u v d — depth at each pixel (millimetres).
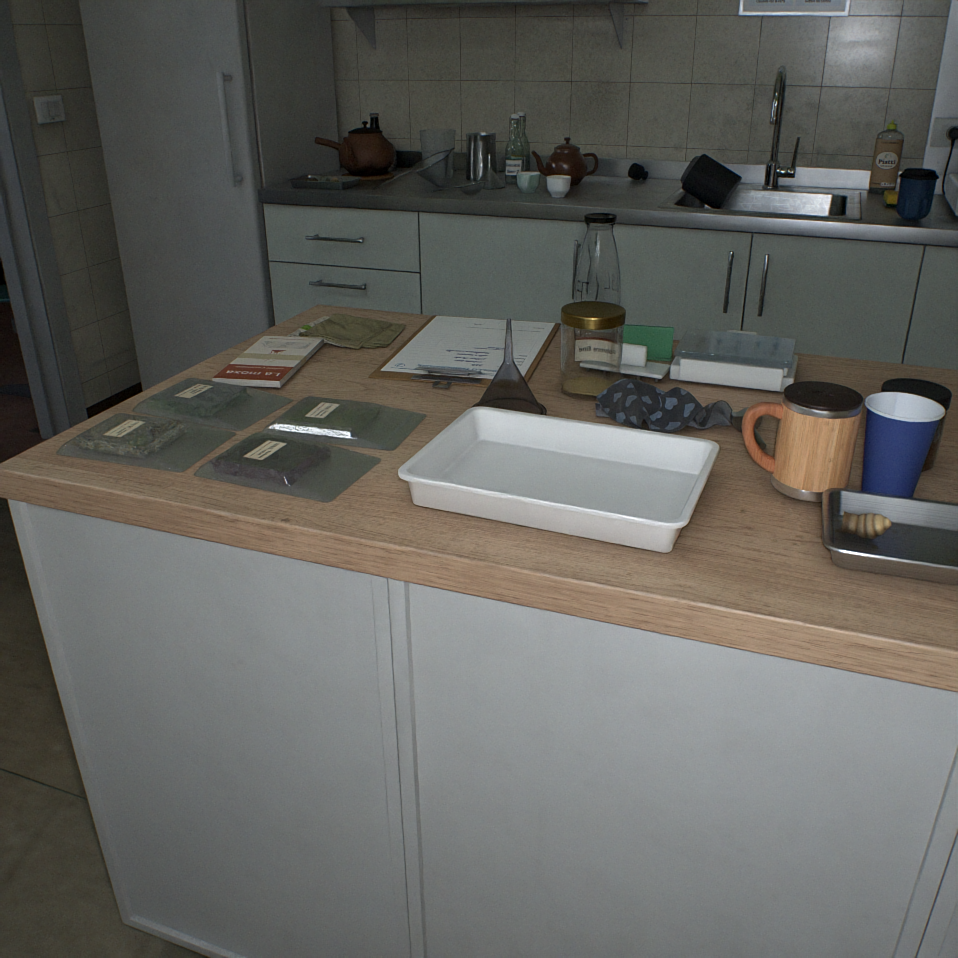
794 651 770
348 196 2771
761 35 2765
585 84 3009
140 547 1026
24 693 2034
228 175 2844
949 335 2346
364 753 1034
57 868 1596
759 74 2812
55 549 1081
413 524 916
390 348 1437
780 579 818
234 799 1159
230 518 940
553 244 2626
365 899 1148
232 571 988
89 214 3214
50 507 1036
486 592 861
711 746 857
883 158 2696
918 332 2371
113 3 2805
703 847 912
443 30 3099
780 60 2775
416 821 1036
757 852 890
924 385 1019
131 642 1102
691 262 2508
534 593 842
